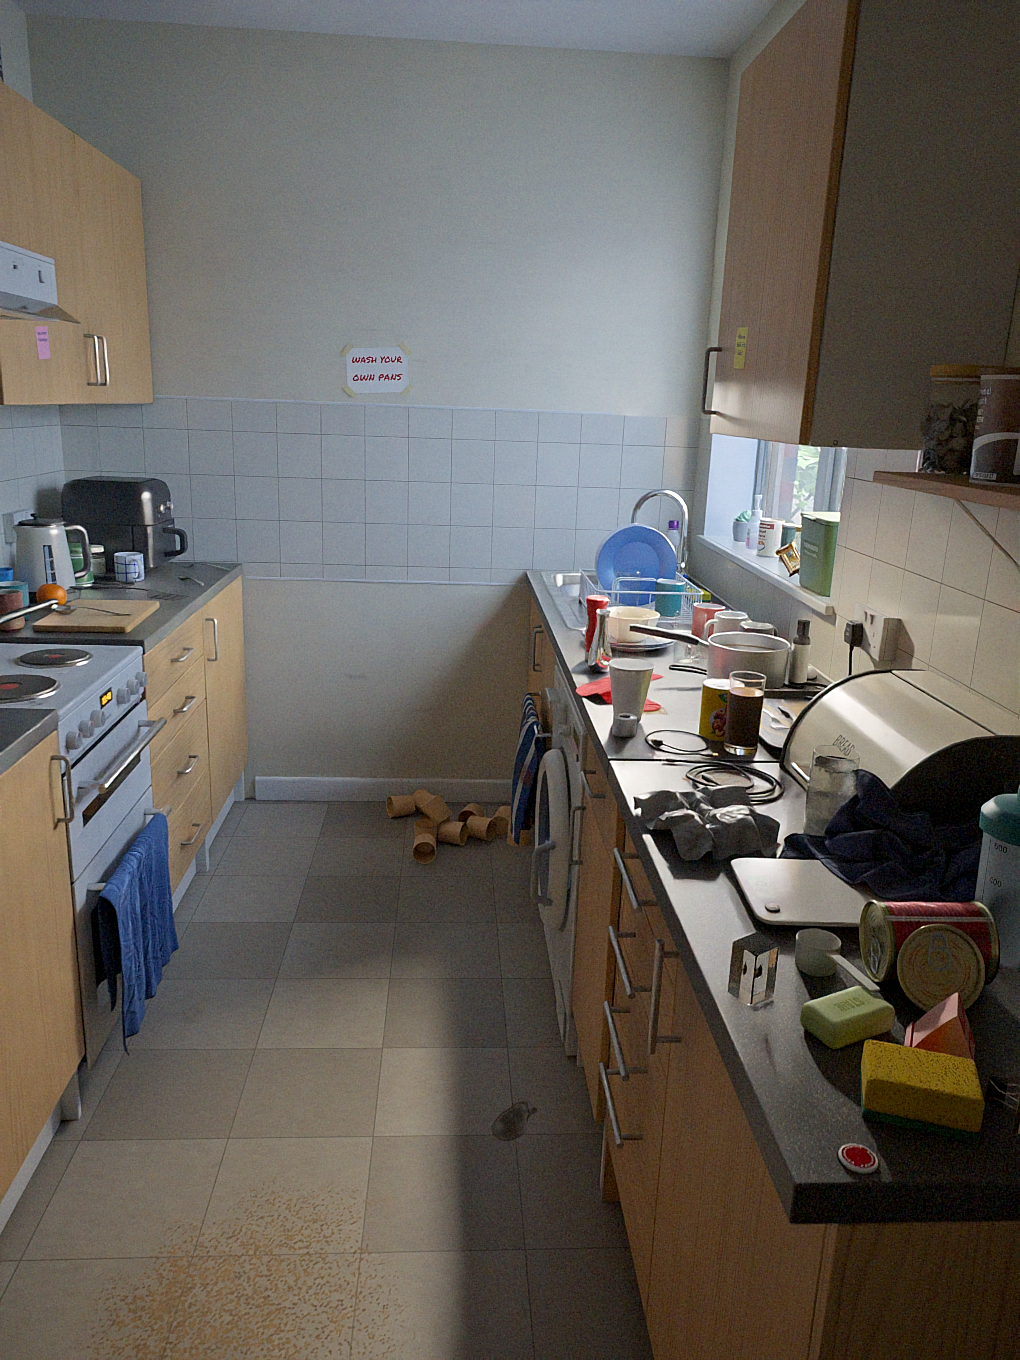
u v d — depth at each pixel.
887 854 1.322
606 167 3.341
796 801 1.593
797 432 1.639
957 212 1.550
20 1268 1.778
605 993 1.884
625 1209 1.728
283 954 2.796
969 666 1.708
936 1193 0.814
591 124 3.303
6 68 2.999
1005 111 1.516
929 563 1.856
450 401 3.511
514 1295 1.759
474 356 3.475
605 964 1.874
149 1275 1.772
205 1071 2.306
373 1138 2.117
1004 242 1.566
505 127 3.290
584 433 3.568
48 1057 1.913
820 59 1.570
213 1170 2.015
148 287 3.354
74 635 2.473
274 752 3.816
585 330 3.475
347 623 3.700
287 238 3.339
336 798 3.865
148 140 3.237
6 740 1.731
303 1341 1.660
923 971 1.049
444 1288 1.768
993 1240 0.830
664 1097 1.447
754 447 3.420
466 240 3.374
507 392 3.514
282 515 3.581
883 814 1.354
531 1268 1.815
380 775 3.867
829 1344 0.850
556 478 3.604
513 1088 2.287
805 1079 0.930
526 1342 1.673
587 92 3.277
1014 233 1.564
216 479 3.533
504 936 2.934
